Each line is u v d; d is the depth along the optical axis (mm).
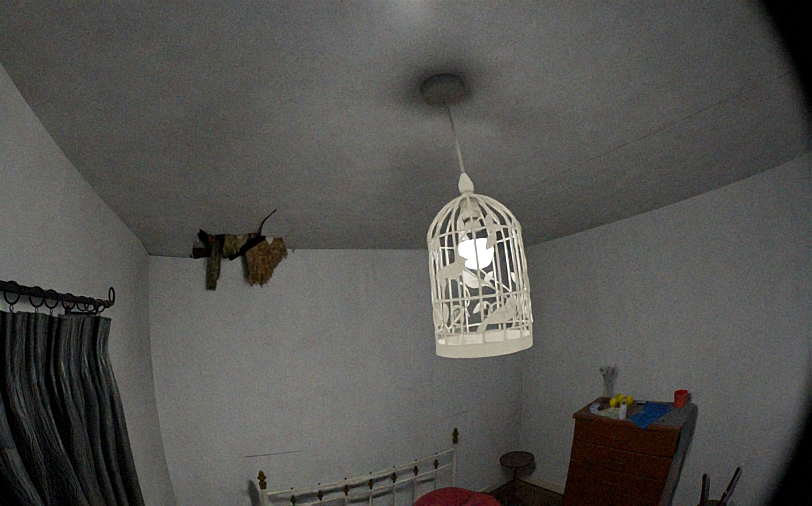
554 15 339
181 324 1863
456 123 729
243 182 1031
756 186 574
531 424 2451
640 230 1578
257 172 967
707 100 352
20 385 296
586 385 1958
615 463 1171
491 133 767
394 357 2271
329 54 495
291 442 1935
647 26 265
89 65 397
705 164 691
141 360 1508
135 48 398
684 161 725
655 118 534
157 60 442
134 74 460
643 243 1557
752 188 611
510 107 638
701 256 1079
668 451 826
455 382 2404
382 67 533
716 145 524
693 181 893
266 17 396
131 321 1391
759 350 519
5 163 386
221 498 1703
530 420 2473
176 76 496
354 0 373
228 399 1869
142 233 1497
